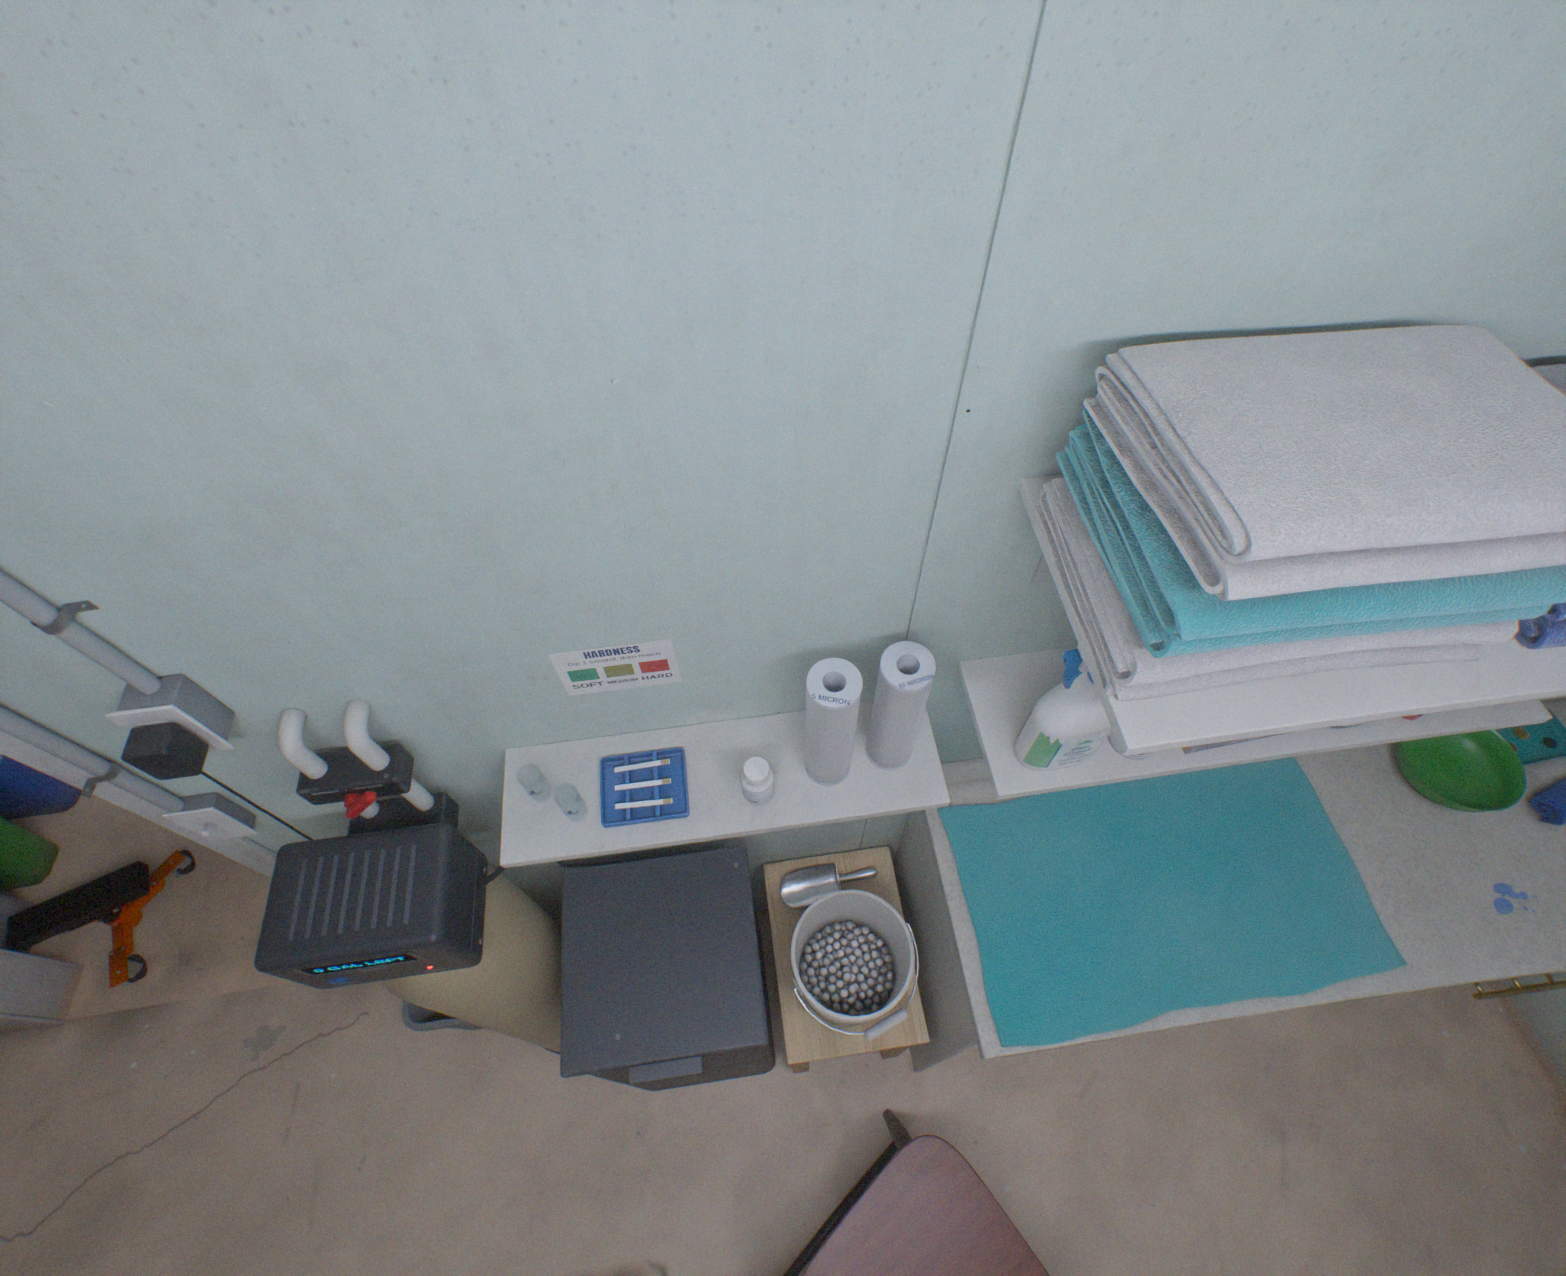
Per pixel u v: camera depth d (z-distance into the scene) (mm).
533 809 1117
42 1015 2061
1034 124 522
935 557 919
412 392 628
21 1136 1987
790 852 1793
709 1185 1909
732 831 1098
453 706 1046
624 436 699
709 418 696
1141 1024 1292
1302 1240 1851
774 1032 2088
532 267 556
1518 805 1487
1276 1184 1906
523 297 574
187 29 420
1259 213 601
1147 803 1490
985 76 493
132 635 830
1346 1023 2089
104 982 2169
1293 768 1523
